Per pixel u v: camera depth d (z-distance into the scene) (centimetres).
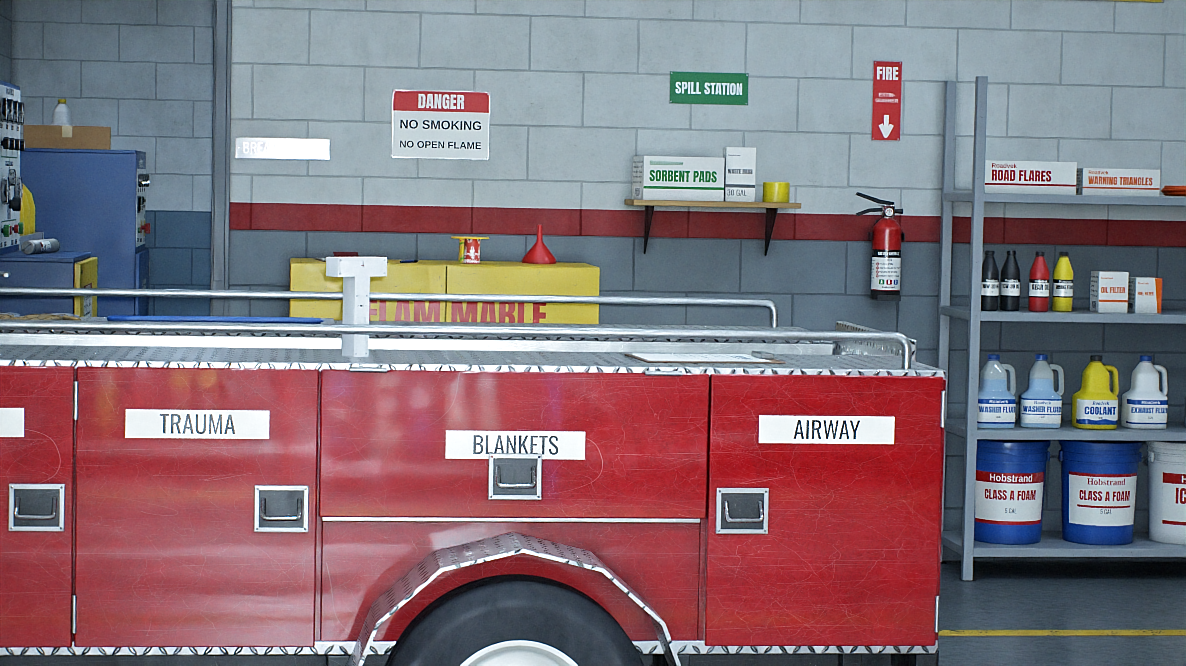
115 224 1264.3
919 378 536.7
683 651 536.8
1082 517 908.6
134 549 518.8
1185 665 741.0
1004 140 932.8
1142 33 936.7
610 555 533.6
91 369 515.4
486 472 526.5
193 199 1352.0
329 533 526.1
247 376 519.4
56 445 515.5
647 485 530.8
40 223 1259.7
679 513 532.0
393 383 523.1
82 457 516.3
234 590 521.8
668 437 530.8
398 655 510.5
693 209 920.3
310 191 903.0
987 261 898.2
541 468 527.5
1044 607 839.8
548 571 532.2
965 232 933.2
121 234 1264.9
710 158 896.2
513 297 683.3
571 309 867.8
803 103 922.8
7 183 1042.9
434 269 861.2
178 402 518.0
